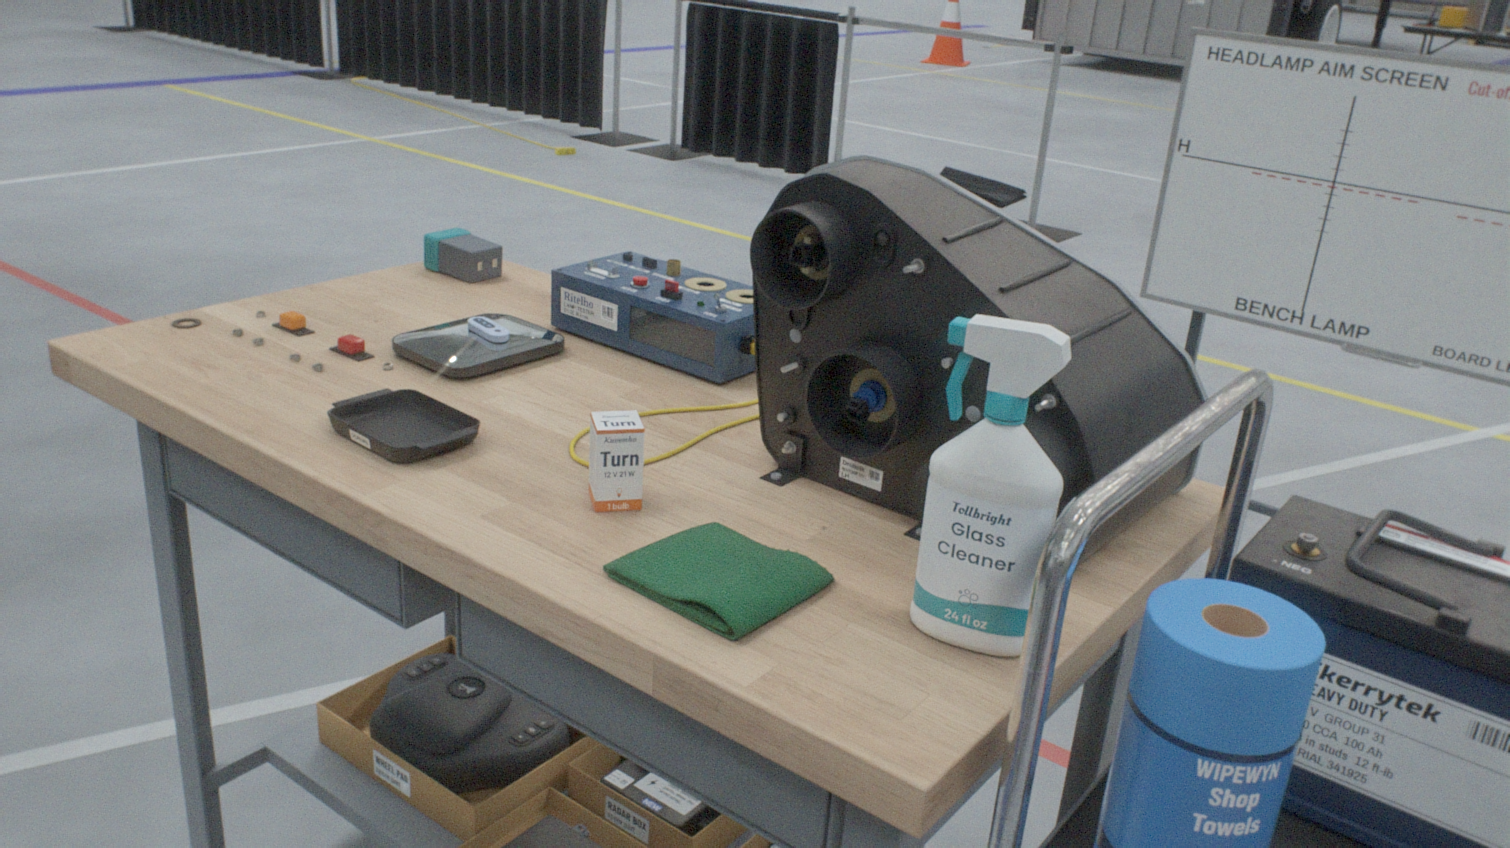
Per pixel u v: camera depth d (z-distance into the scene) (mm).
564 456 1319
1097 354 1178
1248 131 2553
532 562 1111
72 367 1495
